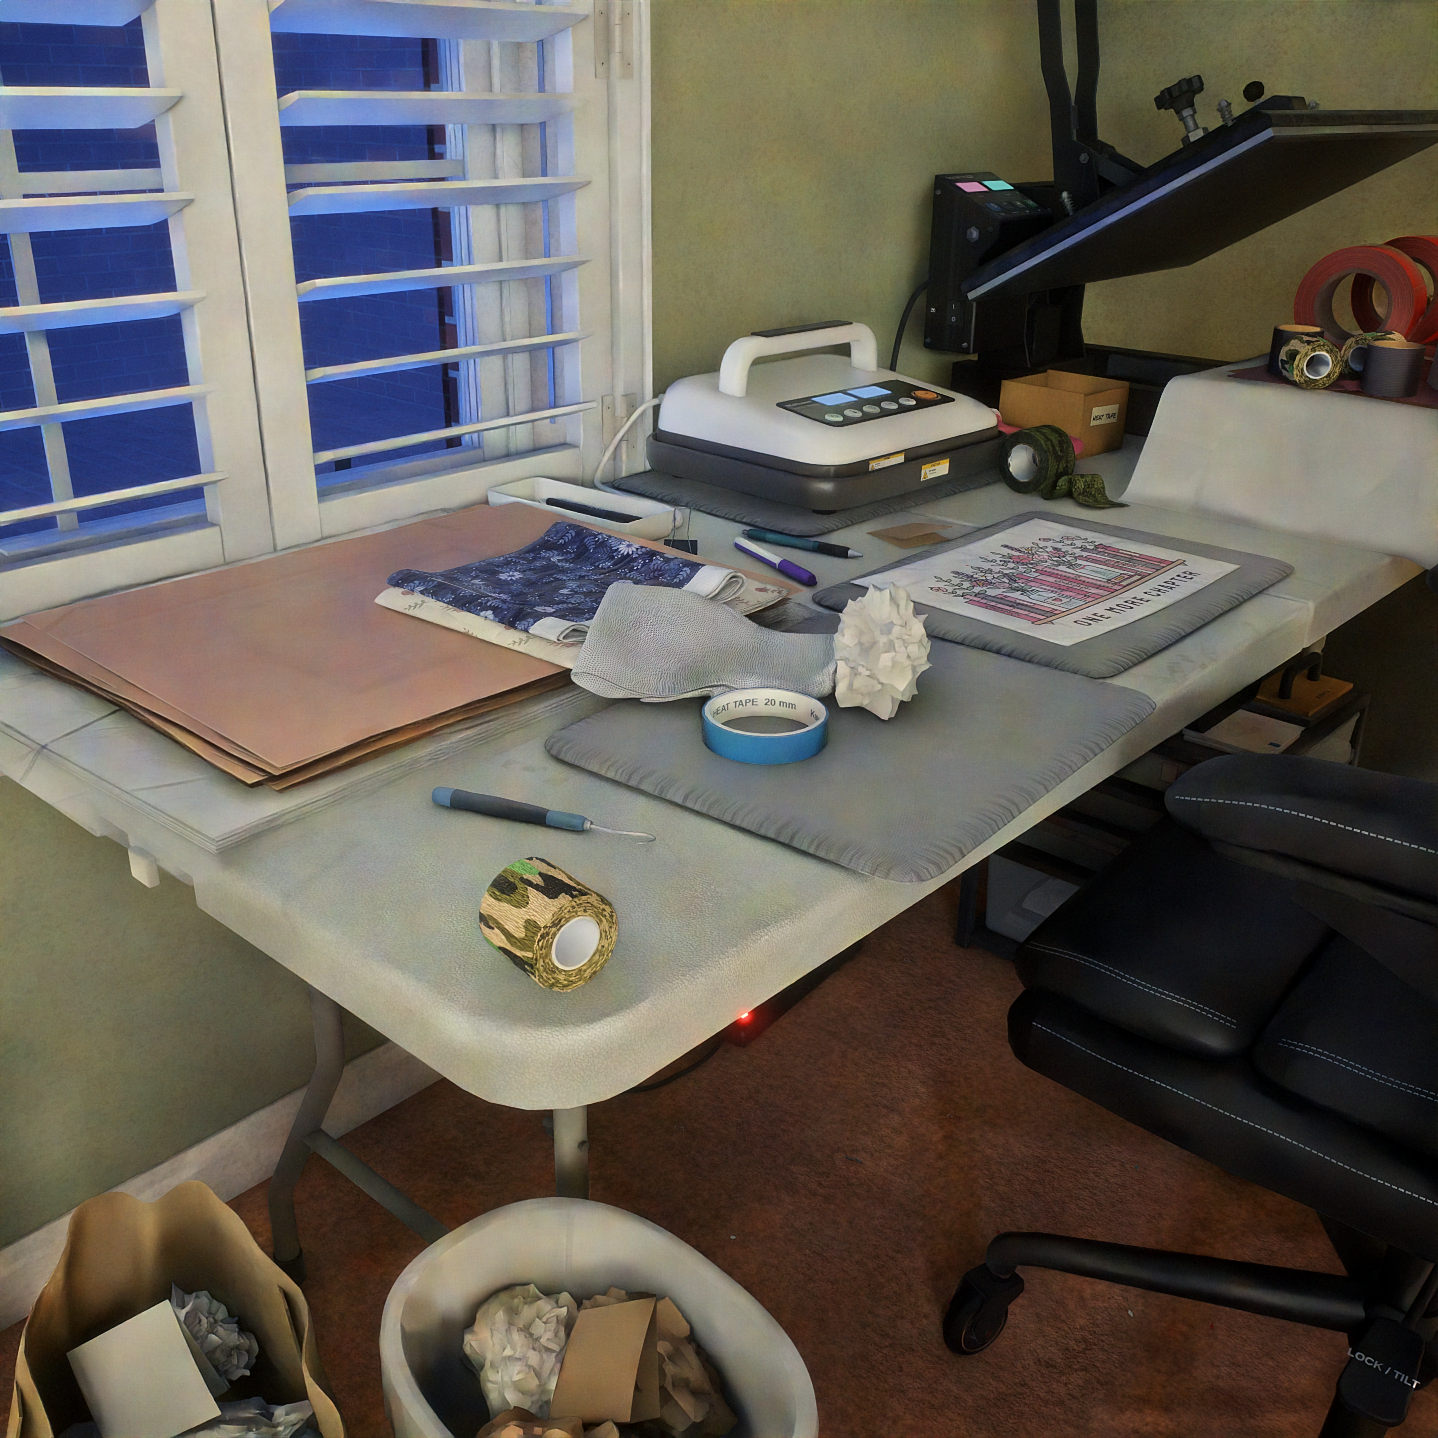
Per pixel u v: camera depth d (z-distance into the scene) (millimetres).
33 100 1097
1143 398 1809
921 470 1546
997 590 1280
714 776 920
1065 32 2230
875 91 1933
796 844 848
